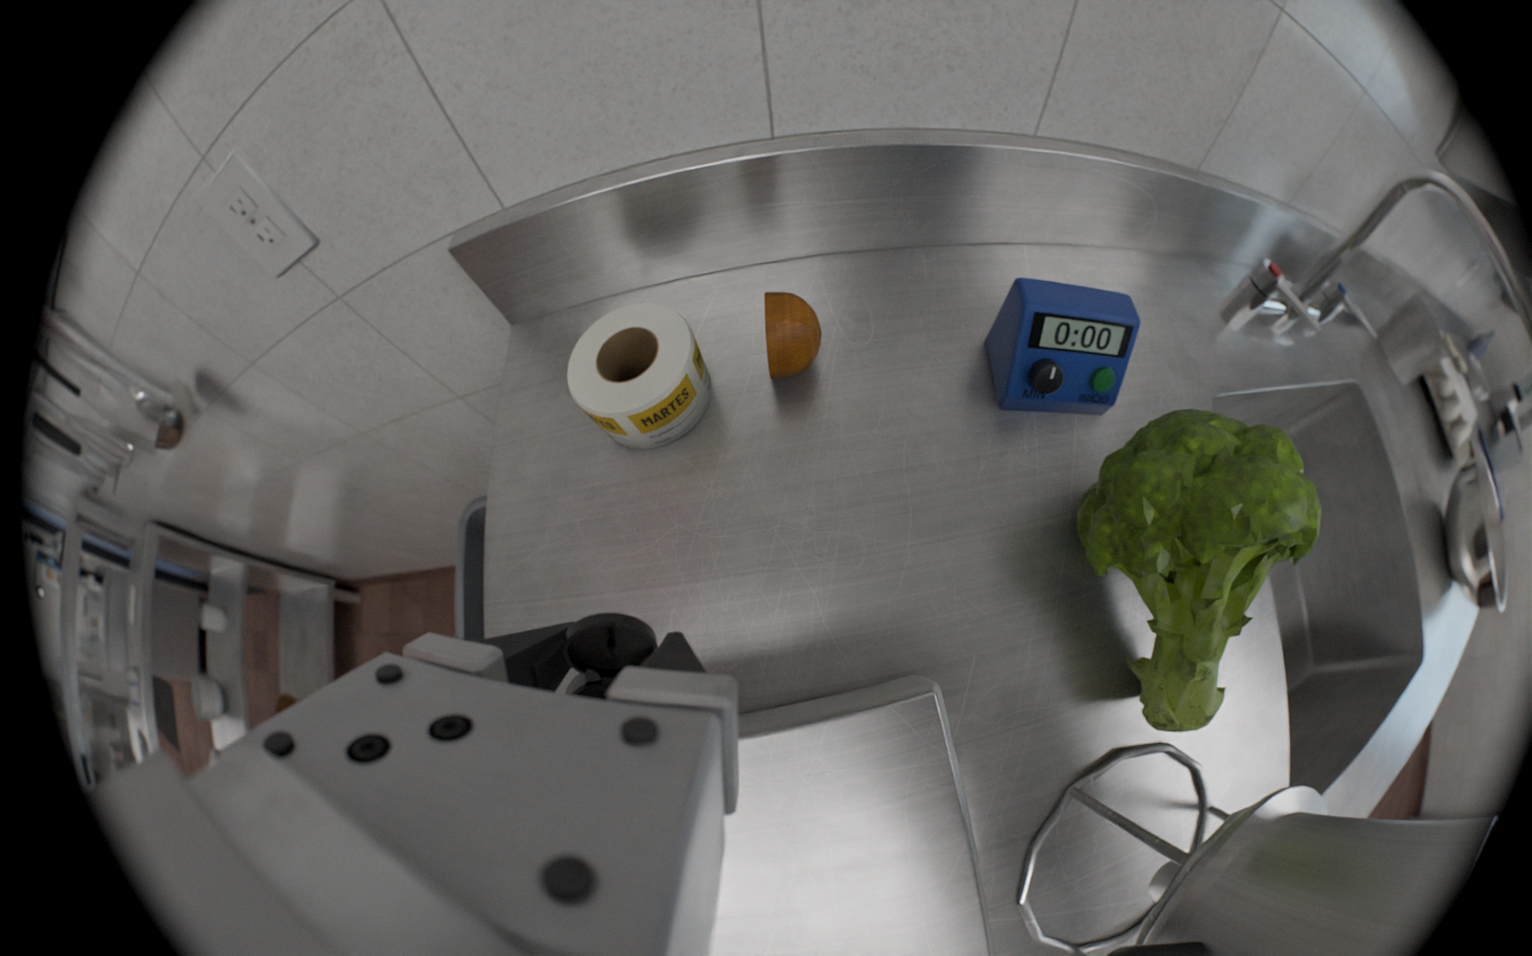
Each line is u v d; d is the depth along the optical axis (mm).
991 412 283
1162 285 320
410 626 1135
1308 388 291
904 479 271
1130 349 236
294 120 97
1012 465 270
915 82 211
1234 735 196
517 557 267
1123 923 161
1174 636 176
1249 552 138
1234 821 96
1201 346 297
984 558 253
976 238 329
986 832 200
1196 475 147
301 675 900
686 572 259
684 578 258
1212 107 179
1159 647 190
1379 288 302
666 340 251
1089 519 215
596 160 234
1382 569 258
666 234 289
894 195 283
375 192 184
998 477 268
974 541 256
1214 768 191
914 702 173
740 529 266
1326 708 266
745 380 299
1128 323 226
